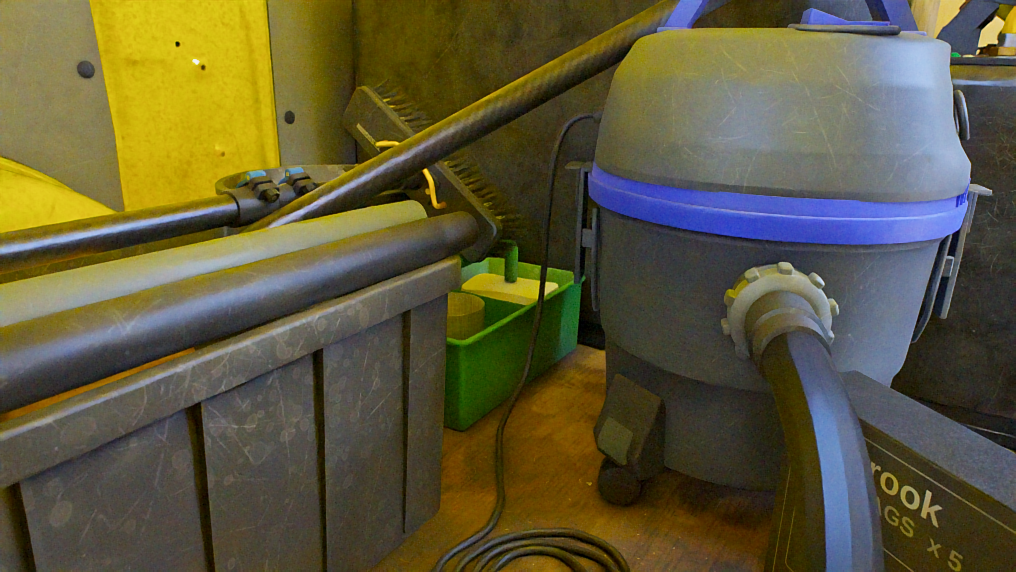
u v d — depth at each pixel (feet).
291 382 1.430
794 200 1.600
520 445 2.440
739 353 1.623
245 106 3.488
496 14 3.187
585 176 2.156
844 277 1.682
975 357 2.502
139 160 3.101
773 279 1.551
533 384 2.900
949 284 1.992
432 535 1.969
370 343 1.623
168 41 3.099
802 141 1.576
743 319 1.584
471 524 2.020
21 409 1.434
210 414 1.271
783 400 1.217
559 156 3.194
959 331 2.509
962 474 1.208
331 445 1.580
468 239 1.867
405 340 1.730
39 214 2.241
